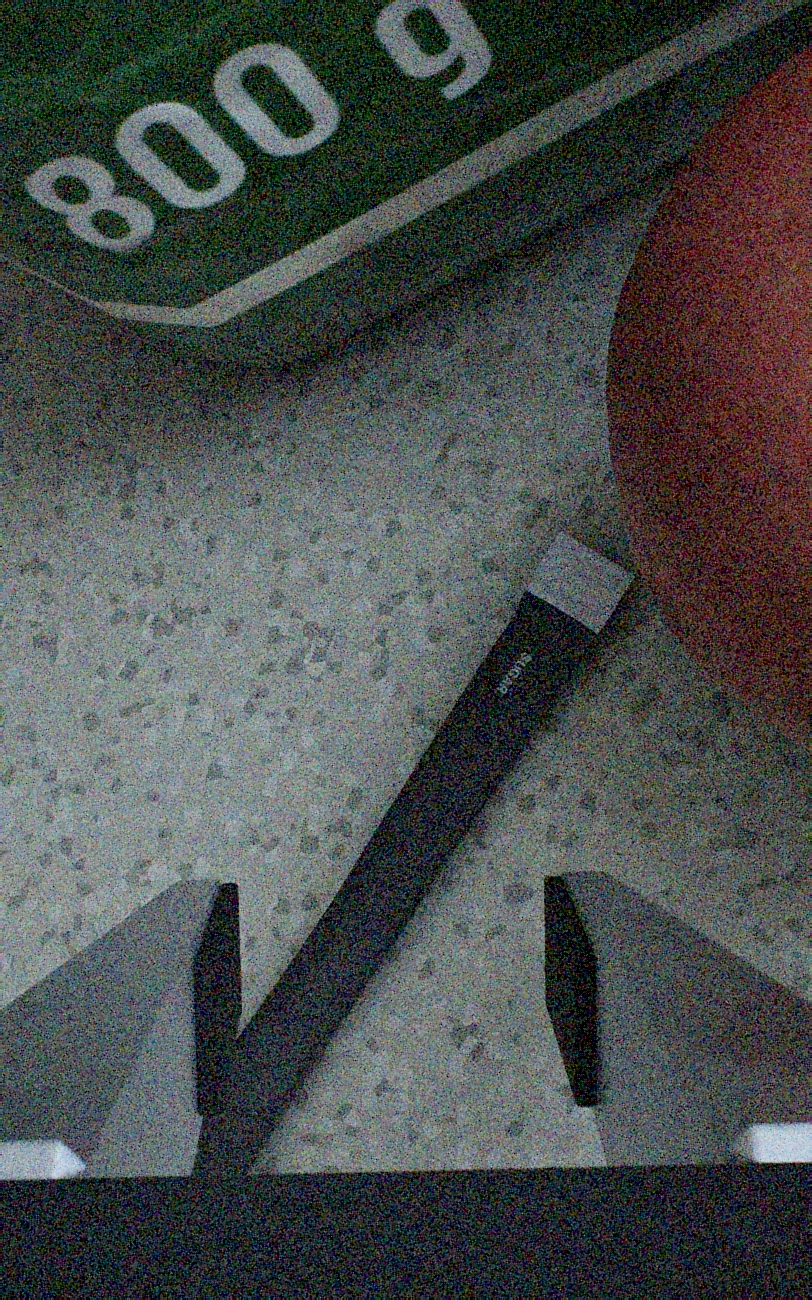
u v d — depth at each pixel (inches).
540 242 10.33
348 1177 3.77
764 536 6.51
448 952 9.35
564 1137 8.84
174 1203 3.66
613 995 6.39
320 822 9.85
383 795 9.75
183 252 8.71
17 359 11.65
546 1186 3.70
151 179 8.16
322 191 8.62
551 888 7.90
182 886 7.97
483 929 9.31
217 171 8.25
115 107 7.73
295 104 8.01
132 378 11.23
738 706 9.10
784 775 8.91
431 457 10.22
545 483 9.89
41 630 10.96
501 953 9.23
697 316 6.68
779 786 8.91
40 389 11.50
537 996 9.09
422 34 7.88
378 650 10.01
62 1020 5.71
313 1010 9.28
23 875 10.52
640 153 9.29
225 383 10.94
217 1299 3.25
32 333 11.66
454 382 10.30
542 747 9.46
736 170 6.73
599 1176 3.75
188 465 10.88
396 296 9.76
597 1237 3.46
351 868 9.70
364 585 10.16
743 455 6.49
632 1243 3.44
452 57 8.07
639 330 7.05
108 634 10.76
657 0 8.18
